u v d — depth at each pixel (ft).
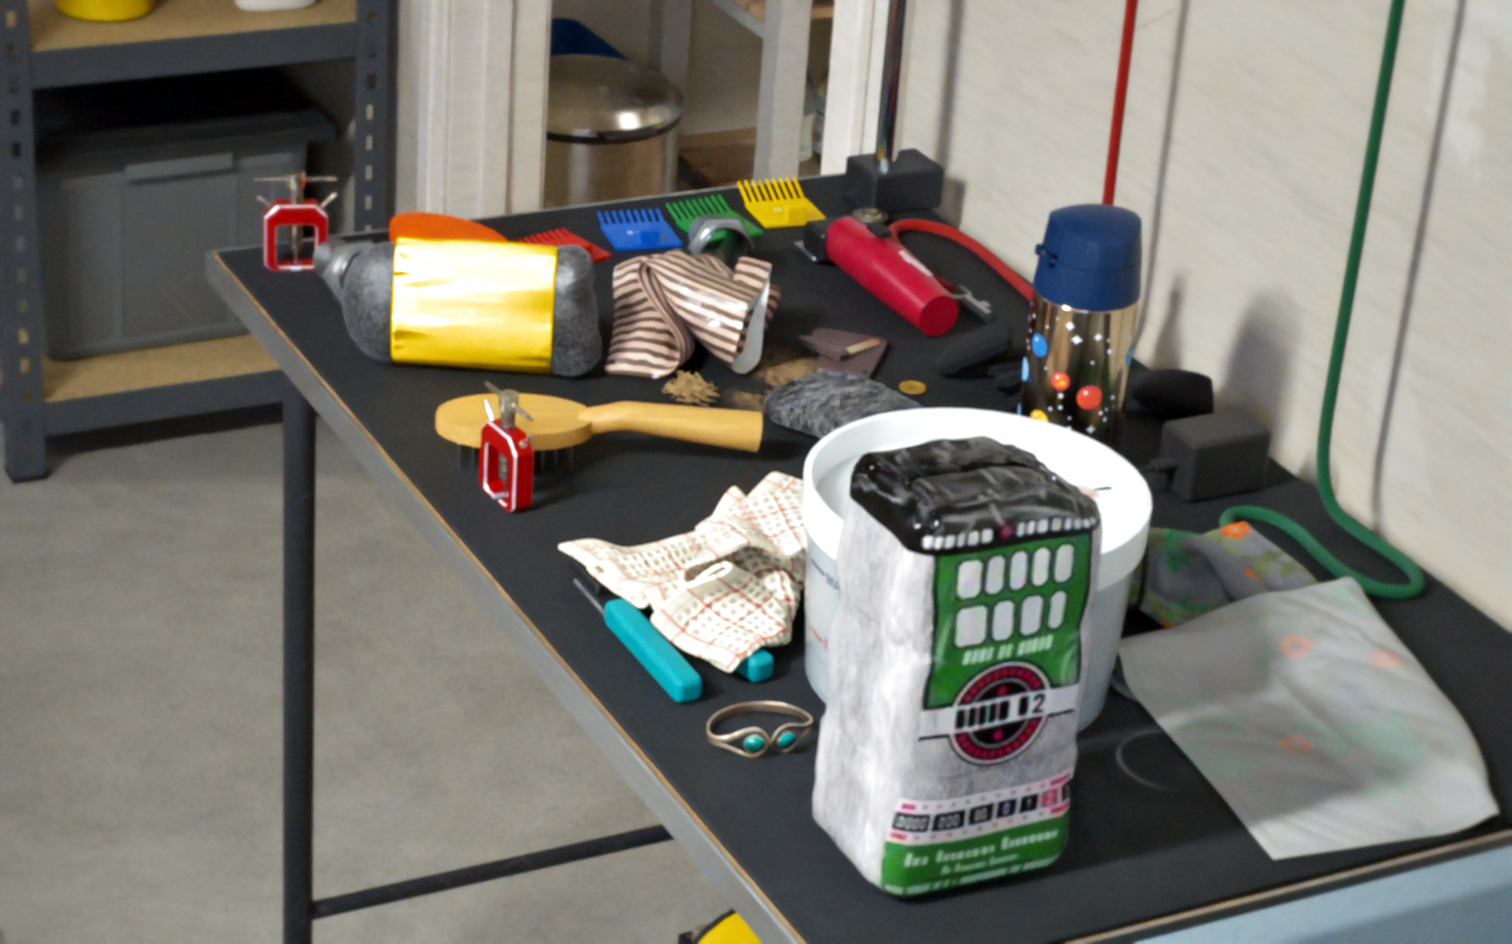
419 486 6.714
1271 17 7.098
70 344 12.250
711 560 6.296
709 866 5.589
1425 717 6.042
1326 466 6.844
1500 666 6.341
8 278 11.660
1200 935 4.957
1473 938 5.169
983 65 8.245
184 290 12.381
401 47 12.051
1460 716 6.063
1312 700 6.131
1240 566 6.427
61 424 12.035
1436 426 6.794
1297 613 6.301
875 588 5.267
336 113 12.831
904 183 8.268
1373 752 5.986
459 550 6.483
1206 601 6.433
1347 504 7.122
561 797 10.356
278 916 9.646
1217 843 5.682
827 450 6.092
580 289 7.126
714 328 7.243
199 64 11.648
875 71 8.766
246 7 11.857
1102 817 5.732
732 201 8.298
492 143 11.794
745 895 5.469
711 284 7.224
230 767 10.377
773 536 6.291
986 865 5.464
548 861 8.842
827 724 5.501
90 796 10.165
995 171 8.272
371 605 11.407
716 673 6.097
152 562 11.579
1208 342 7.516
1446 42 6.571
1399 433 6.913
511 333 7.139
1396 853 5.696
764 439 7.035
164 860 9.872
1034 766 5.411
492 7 11.544
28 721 10.543
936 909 5.432
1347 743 6.007
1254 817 5.761
